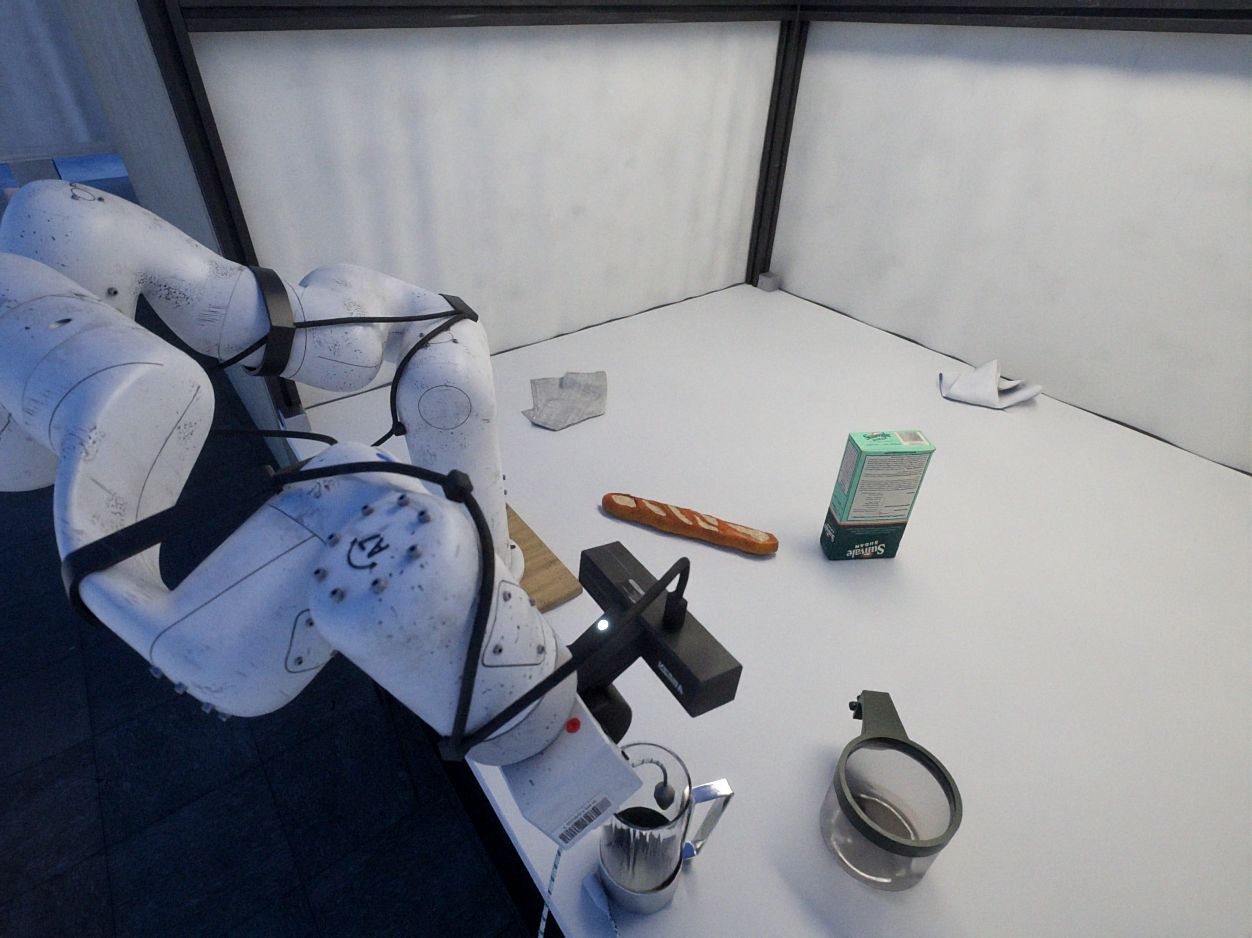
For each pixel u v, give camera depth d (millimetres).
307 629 289
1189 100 911
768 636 740
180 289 514
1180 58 906
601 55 1154
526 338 1353
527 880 1069
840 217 1428
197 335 535
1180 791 596
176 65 802
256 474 309
